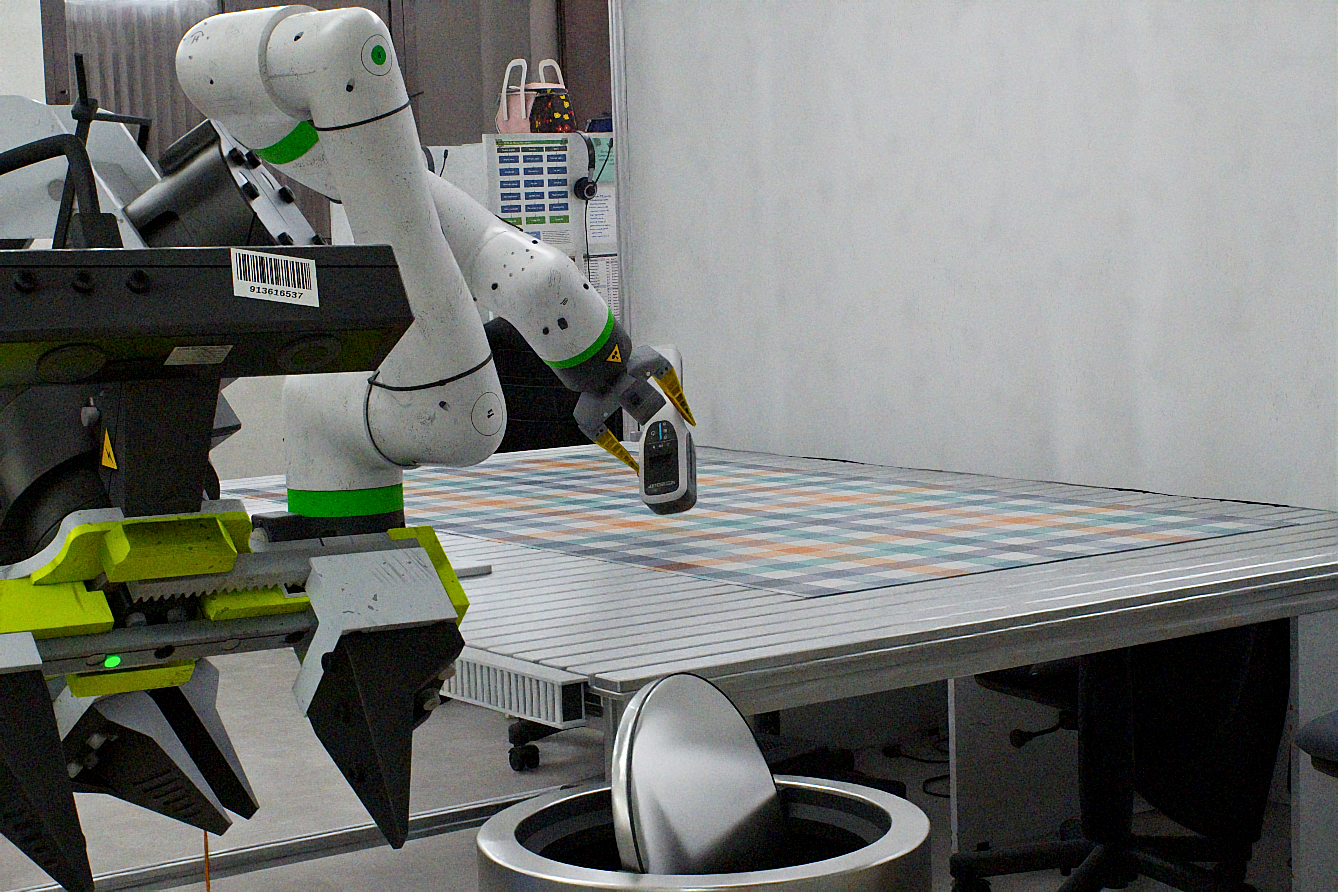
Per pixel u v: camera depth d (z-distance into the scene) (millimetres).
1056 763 4747
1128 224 3398
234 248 658
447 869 4646
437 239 2626
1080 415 3493
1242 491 3266
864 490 3516
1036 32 3511
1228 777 3966
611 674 2181
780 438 4068
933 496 3419
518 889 1796
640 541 3051
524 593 2667
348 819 5061
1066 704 4005
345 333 669
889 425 3834
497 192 5893
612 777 1816
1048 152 3511
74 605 671
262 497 3684
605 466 3972
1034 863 4220
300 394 2782
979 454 3681
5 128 701
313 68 2540
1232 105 3222
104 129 766
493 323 5280
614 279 6097
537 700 2212
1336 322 3099
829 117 3913
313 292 664
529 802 1993
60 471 687
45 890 3785
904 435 3808
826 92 3914
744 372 4147
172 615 686
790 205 4000
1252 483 3251
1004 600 2515
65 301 625
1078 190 3460
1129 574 2661
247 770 5547
